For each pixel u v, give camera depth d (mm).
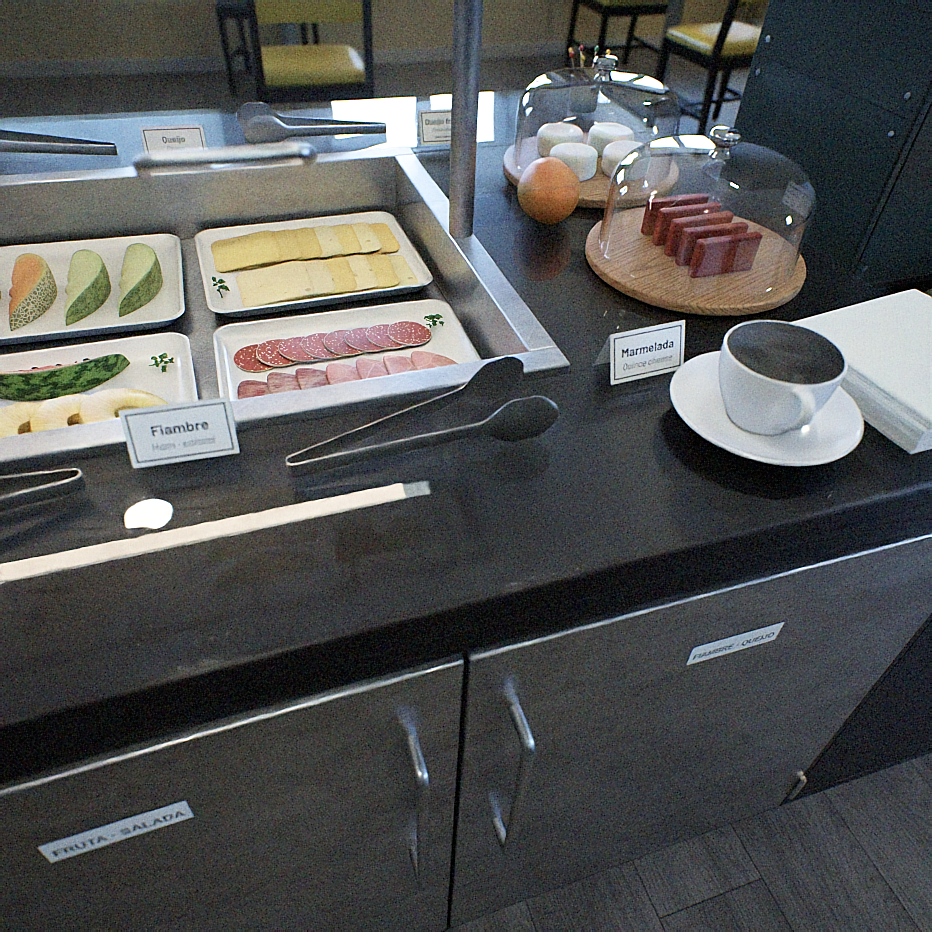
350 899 816
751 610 662
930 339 667
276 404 617
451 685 577
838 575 671
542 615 564
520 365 622
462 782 711
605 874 1192
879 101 972
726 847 1230
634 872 1196
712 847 1229
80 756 490
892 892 1194
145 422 547
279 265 953
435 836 777
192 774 539
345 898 809
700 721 806
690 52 3452
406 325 865
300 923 813
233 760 545
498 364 607
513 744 689
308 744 565
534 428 586
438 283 951
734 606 646
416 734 613
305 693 528
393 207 1091
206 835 608
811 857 1226
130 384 769
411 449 568
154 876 625
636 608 604
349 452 554
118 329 834
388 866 789
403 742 614
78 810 521
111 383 769
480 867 891
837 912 1169
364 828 704
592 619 594
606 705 699
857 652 818
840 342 659
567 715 685
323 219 1049
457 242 851
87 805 520
